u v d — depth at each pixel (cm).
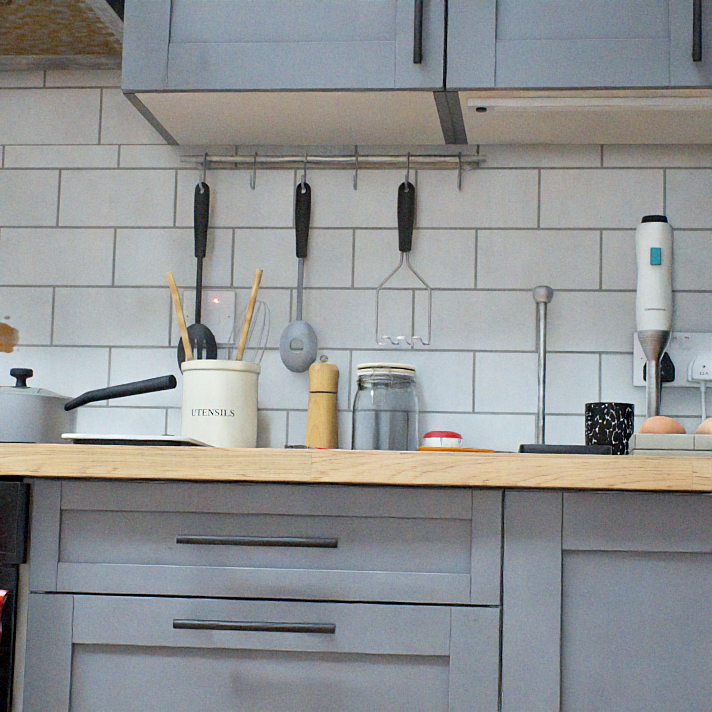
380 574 199.9
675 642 195.5
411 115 247.3
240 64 236.4
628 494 197.6
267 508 202.5
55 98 273.2
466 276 261.2
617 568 197.4
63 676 202.9
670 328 241.4
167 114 250.5
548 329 258.6
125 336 266.5
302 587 200.8
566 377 257.3
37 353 267.9
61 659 203.2
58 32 254.4
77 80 273.1
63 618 203.8
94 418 265.4
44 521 205.6
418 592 199.1
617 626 196.5
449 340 260.2
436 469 196.7
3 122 273.7
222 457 199.9
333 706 199.3
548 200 261.2
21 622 206.4
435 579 199.0
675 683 194.9
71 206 270.4
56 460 202.3
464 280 261.1
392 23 235.3
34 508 206.0
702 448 200.2
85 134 271.7
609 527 197.4
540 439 244.8
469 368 259.3
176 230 267.8
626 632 196.3
